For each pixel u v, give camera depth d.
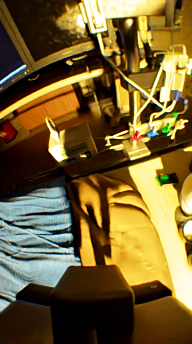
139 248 0.123
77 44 0.335
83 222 0.160
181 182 0.218
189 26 0.884
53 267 0.125
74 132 0.261
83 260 0.129
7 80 0.410
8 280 0.117
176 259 0.145
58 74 1.336
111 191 0.178
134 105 0.200
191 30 0.936
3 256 0.142
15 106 0.471
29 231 0.161
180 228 0.166
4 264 0.134
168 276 0.096
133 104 0.198
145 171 0.256
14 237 0.161
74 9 0.201
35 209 0.182
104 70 0.385
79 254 0.135
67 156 0.284
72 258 0.127
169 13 0.054
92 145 0.272
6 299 0.096
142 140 0.326
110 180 0.194
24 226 0.168
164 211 0.200
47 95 1.574
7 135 2.079
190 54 1.362
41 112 1.799
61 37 0.297
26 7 0.163
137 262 0.114
